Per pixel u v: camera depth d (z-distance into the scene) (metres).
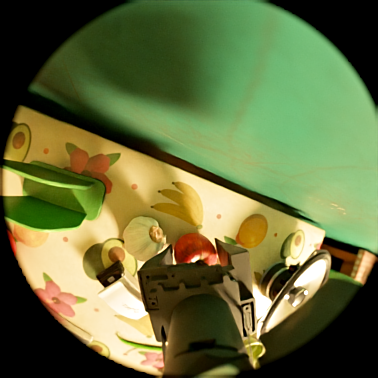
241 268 0.142
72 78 0.096
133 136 0.225
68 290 0.185
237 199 0.270
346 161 0.074
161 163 0.229
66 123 0.185
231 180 0.274
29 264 0.165
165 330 0.109
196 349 0.066
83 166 0.195
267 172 0.157
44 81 0.111
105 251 0.205
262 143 0.103
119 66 0.072
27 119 0.163
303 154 0.092
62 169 0.180
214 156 0.176
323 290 0.056
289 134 0.079
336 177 0.098
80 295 0.191
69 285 0.186
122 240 0.213
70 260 0.188
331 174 0.098
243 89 0.062
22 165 0.123
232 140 0.117
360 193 0.100
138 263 0.220
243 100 0.069
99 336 0.196
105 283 0.187
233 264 0.142
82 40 0.054
